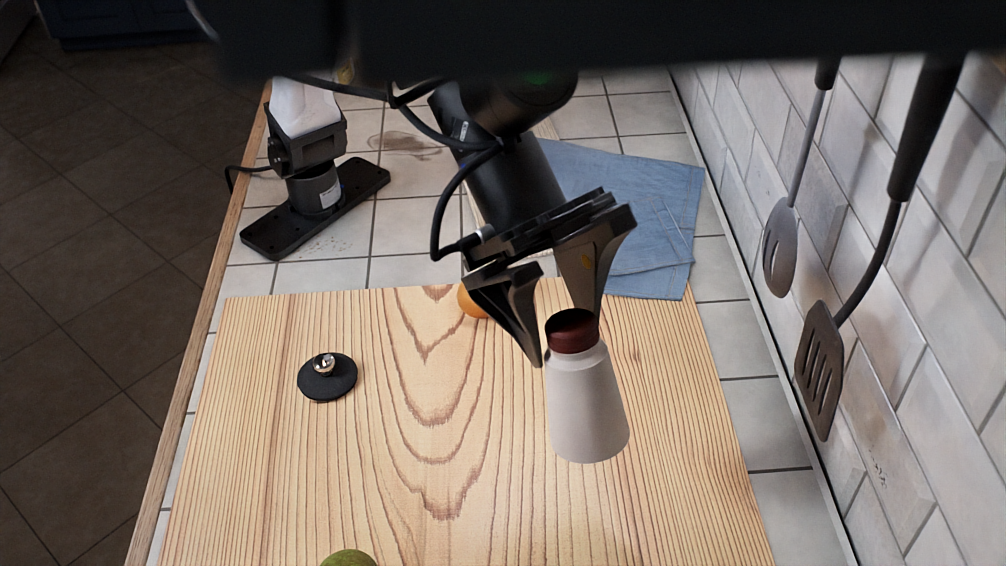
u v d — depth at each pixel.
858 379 0.651
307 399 0.822
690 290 0.912
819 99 0.600
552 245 0.530
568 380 0.591
